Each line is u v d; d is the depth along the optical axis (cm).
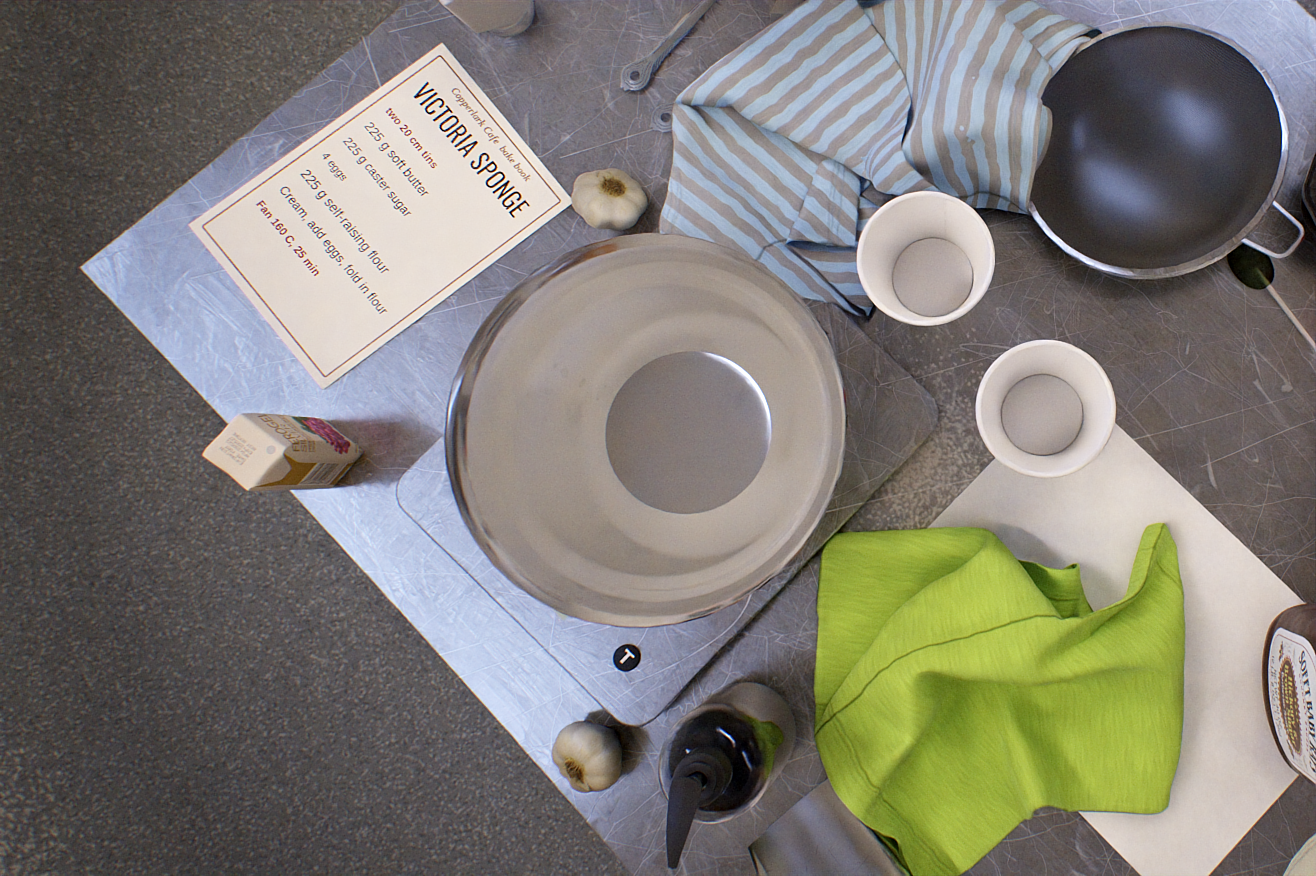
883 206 88.5
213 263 97.5
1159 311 97.1
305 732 180.9
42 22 192.4
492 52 99.4
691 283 88.8
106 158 190.1
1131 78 97.2
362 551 95.0
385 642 182.2
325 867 178.8
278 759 180.5
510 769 180.2
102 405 186.0
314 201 97.9
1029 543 95.0
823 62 97.5
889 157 91.2
